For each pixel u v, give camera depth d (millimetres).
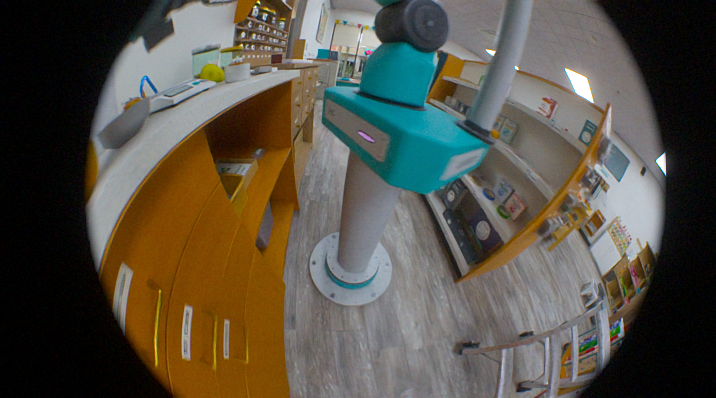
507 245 619
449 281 942
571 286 854
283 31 813
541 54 1413
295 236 971
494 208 824
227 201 261
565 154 492
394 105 261
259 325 301
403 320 716
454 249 1003
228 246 252
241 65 236
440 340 629
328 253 807
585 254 1373
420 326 695
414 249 1101
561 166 525
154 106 76
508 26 123
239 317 221
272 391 167
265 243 736
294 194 1024
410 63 221
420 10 157
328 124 308
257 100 591
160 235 77
